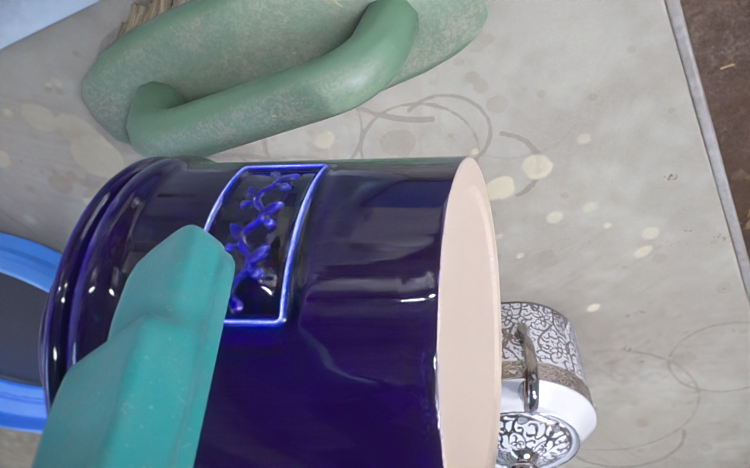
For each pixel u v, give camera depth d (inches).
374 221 5.99
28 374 21.86
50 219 17.67
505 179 15.77
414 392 5.47
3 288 19.20
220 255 5.41
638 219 16.26
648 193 15.77
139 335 4.43
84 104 15.36
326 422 5.66
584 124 14.74
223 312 5.13
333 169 6.79
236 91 11.00
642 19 13.18
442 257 5.68
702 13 50.69
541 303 18.30
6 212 17.63
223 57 12.19
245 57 12.16
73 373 4.73
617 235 16.62
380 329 5.57
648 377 19.90
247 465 5.95
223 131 11.03
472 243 7.25
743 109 55.41
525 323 17.59
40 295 19.29
